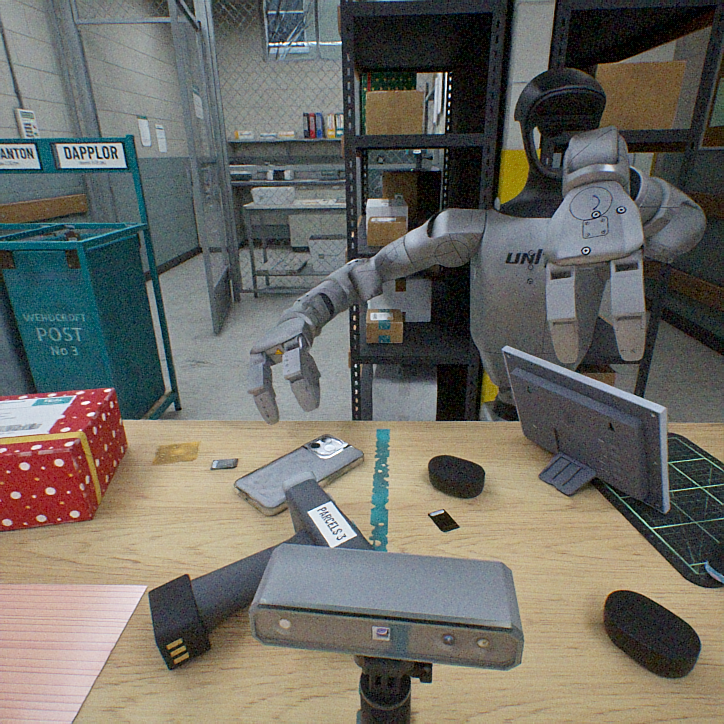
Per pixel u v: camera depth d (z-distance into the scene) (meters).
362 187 2.851
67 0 3.744
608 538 0.502
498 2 1.498
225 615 0.400
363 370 2.799
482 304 0.823
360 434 0.693
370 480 0.595
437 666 0.379
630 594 0.406
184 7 3.233
